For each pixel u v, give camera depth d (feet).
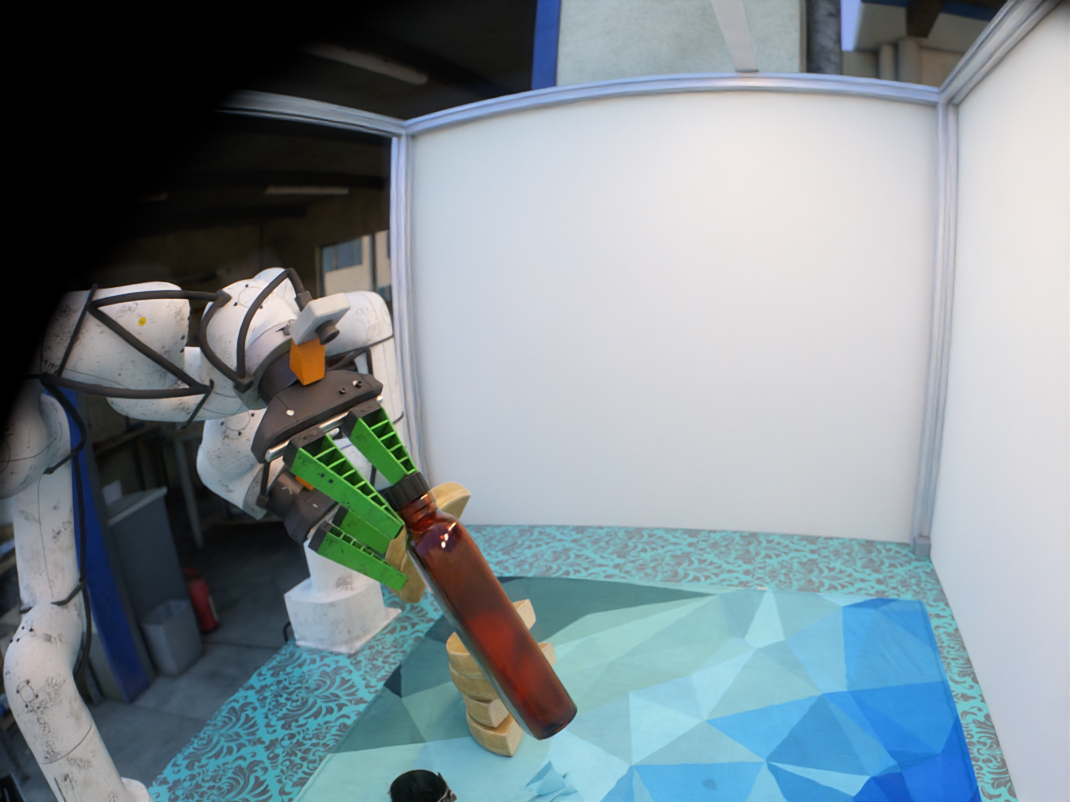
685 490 3.922
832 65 3.292
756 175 2.903
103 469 13.436
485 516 4.122
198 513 13.048
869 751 2.298
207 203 11.823
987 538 2.617
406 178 2.886
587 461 3.879
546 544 3.848
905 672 2.726
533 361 3.571
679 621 3.057
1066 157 1.408
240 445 1.600
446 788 1.924
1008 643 2.309
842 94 2.571
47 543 1.243
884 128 2.664
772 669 2.731
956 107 2.456
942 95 2.373
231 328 1.186
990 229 2.289
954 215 2.815
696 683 2.638
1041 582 1.991
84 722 1.292
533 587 3.351
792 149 2.799
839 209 2.964
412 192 2.993
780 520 3.962
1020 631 2.183
